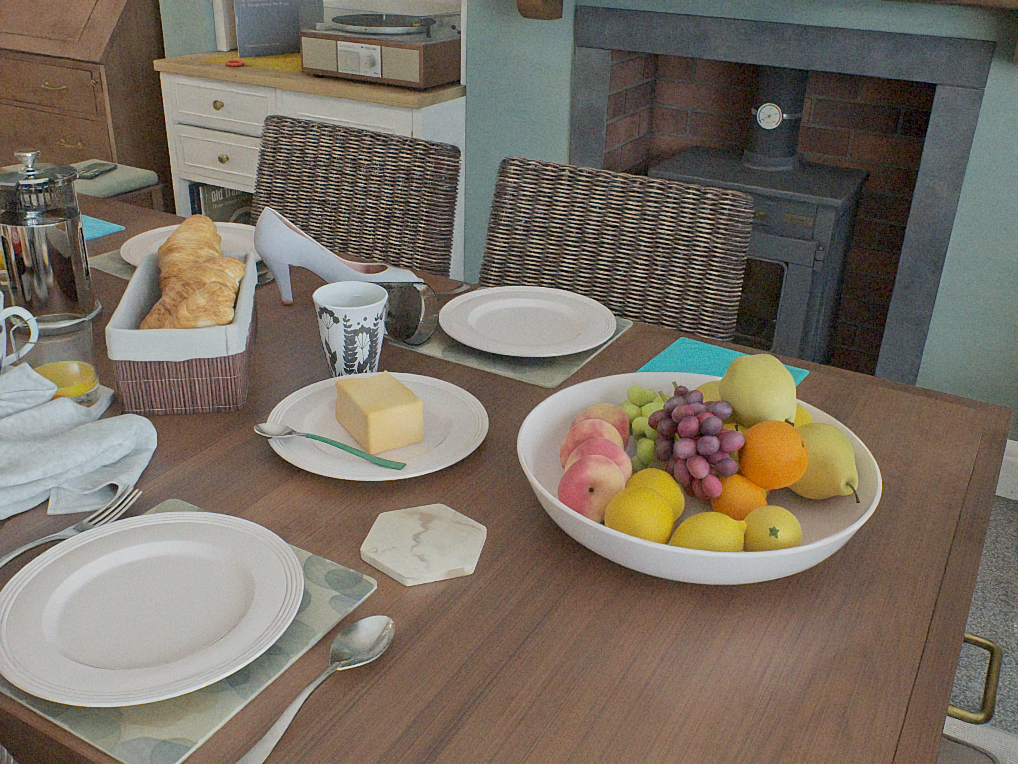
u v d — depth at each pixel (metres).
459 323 1.280
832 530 0.883
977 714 0.771
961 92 2.145
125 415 0.997
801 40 2.264
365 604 0.804
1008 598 2.062
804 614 0.810
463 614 0.796
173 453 1.007
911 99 2.508
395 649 0.757
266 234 1.306
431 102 2.626
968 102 2.145
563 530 0.856
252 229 1.595
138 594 0.788
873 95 2.548
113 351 1.036
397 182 1.659
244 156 2.958
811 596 0.832
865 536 0.913
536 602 0.813
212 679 0.689
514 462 1.012
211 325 1.056
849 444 0.894
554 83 2.614
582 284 1.522
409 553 0.850
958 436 1.093
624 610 0.807
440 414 1.081
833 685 0.737
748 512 0.853
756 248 2.446
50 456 0.927
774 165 2.543
